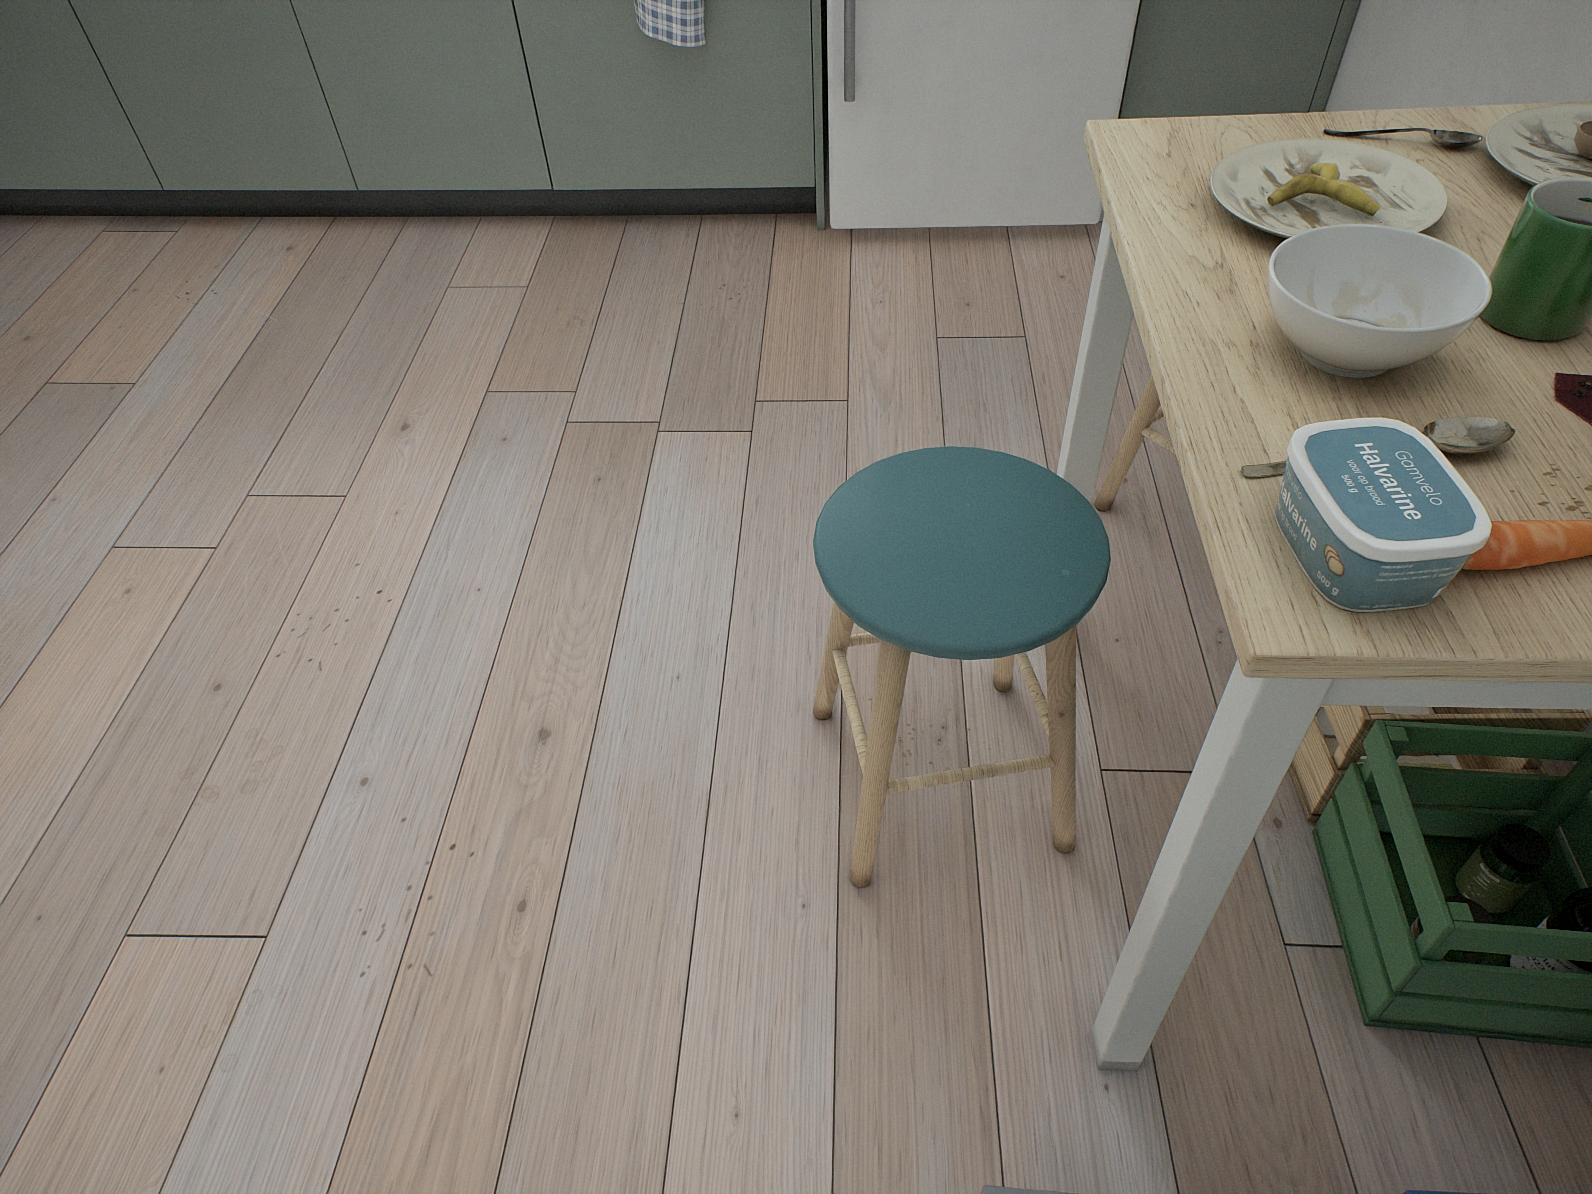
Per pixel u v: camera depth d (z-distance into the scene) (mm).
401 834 1472
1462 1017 1212
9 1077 1278
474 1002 1310
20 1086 1270
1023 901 1370
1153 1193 1145
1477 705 752
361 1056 1273
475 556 1837
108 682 1677
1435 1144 1170
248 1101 1245
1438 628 675
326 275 2481
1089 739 1534
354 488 1969
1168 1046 1244
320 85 2364
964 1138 1186
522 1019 1293
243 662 1694
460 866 1435
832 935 1349
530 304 2370
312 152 2470
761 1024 1277
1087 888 1379
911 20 2138
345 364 2238
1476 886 1306
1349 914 1299
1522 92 1633
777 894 1389
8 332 2357
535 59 2298
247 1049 1285
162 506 1954
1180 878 920
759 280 2403
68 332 2351
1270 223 995
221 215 2681
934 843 1430
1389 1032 1248
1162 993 1081
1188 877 918
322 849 1462
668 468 1975
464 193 2606
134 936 1393
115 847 1478
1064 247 2445
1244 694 764
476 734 1581
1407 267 870
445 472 1991
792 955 1333
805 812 1470
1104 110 2246
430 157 2463
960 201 2398
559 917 1380
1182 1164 1162
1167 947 1010
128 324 2366
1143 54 2237
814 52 2260
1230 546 730
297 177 2514
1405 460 689
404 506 1931
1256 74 2257
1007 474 1240
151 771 1561
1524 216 835
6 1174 1207
